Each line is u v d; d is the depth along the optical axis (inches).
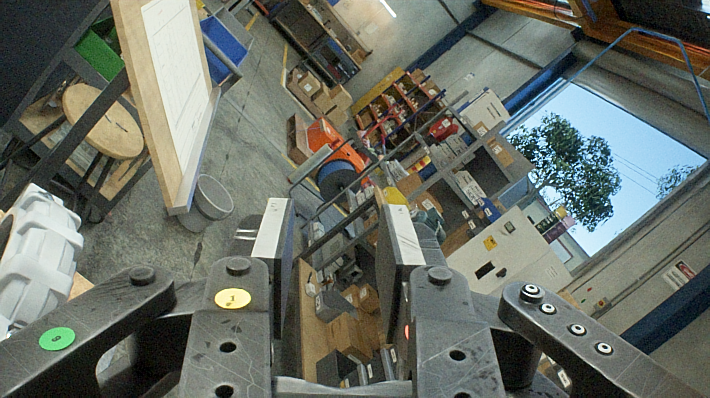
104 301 3.18
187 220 105.82
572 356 3.10
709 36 222.12
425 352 2.73
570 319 3.44
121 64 67.79
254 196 150.65
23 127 68.10
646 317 150.40
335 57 485.32
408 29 480.34
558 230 100.60
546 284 93.40
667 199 180.87
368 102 471.35
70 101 52.99
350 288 132.47
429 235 5.08
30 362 2.50
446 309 3.49
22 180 53.35
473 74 405.31
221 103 181.67
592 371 2.95
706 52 222.27
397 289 4.25
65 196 79.17
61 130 75.19
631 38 251.21
